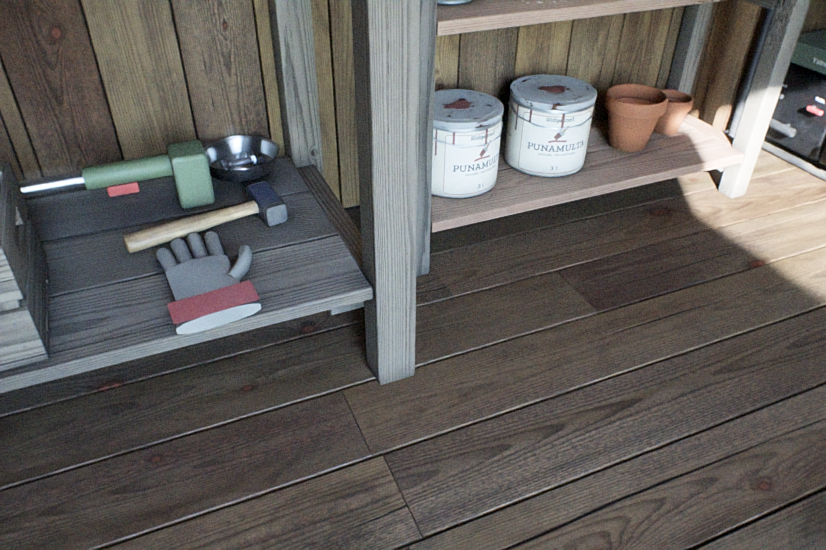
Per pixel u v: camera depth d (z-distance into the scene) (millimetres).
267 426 1051
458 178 1370
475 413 1075
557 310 1291
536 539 893
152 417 1066
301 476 974
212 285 972
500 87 1572
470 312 1285
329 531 902
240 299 943
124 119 1275
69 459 998
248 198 1198
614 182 1462
